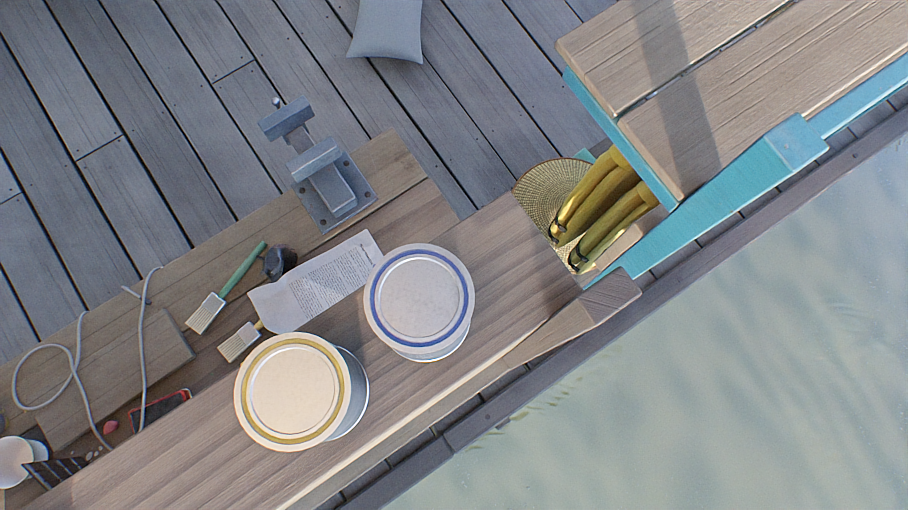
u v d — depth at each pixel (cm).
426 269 54.5
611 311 51.1
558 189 166.7
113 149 227.3
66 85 233.3
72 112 230.7
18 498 118.1
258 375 52.2
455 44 239.0
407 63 236.7
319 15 241.4
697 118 69.8
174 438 61.9
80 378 121.5
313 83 234.6
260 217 131.9
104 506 60.4
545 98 233.6
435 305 53.7
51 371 123.8
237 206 222.3
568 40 72.2
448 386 63.4
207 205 222.4
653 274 218.0
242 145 228.0
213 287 128.2
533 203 168.2
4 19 239.9
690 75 71.1
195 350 125.0
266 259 121.4
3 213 221.1
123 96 232.4
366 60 236.9
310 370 52.3
